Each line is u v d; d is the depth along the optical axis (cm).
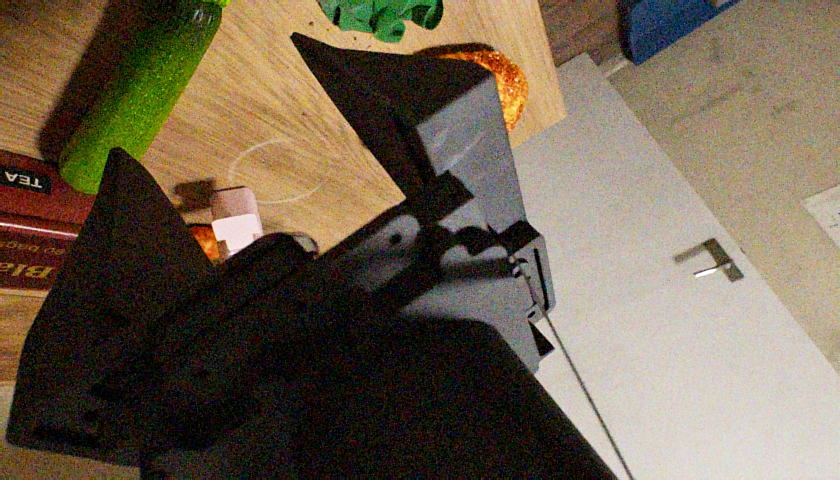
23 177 27.7
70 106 26.9
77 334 8.0
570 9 153.4
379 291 8.0
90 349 7.6
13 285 30.6
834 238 139.4
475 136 9.2
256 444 8.1
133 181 12.2
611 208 152.9
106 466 41.8
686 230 142.2
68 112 27.2
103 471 41.4
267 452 8.5
